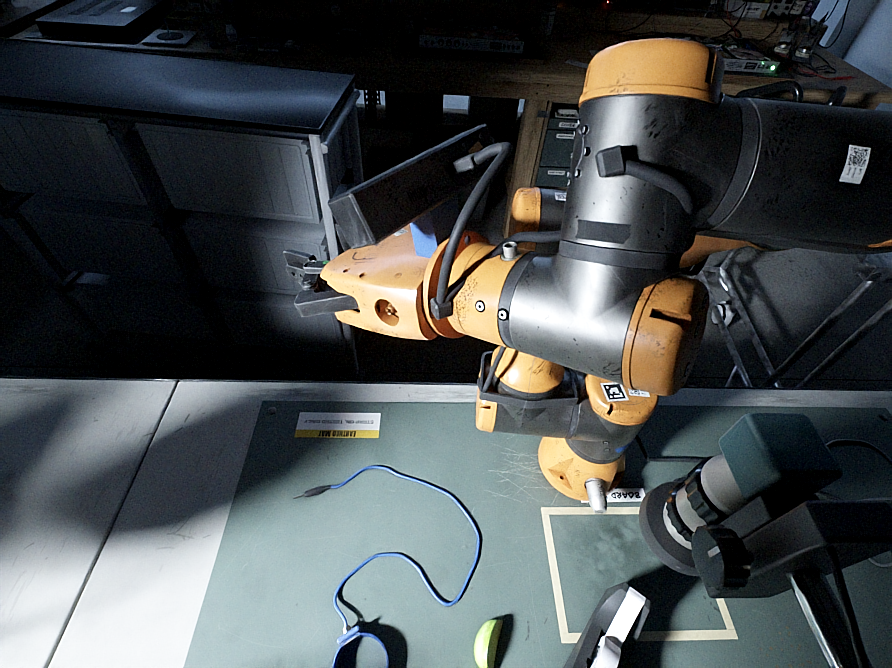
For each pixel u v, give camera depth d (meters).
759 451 0.348
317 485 0.660
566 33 2.145
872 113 0.208
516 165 2.264
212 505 0.635
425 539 0.620
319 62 1.807
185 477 0.658
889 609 0.598
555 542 0.628
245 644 0.530
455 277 0.281
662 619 0.574
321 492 0.648
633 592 0.533
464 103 3.810
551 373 0.527
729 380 1.707
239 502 0.637
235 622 0.543
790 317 2.302
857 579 0.621
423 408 0.758
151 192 1.217
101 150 1.162
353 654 0.530
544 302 0.244
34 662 0.509
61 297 1.551
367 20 2.153
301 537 0.611
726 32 2.304
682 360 0.219
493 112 3.207
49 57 1.205
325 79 1.225
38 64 1.171
